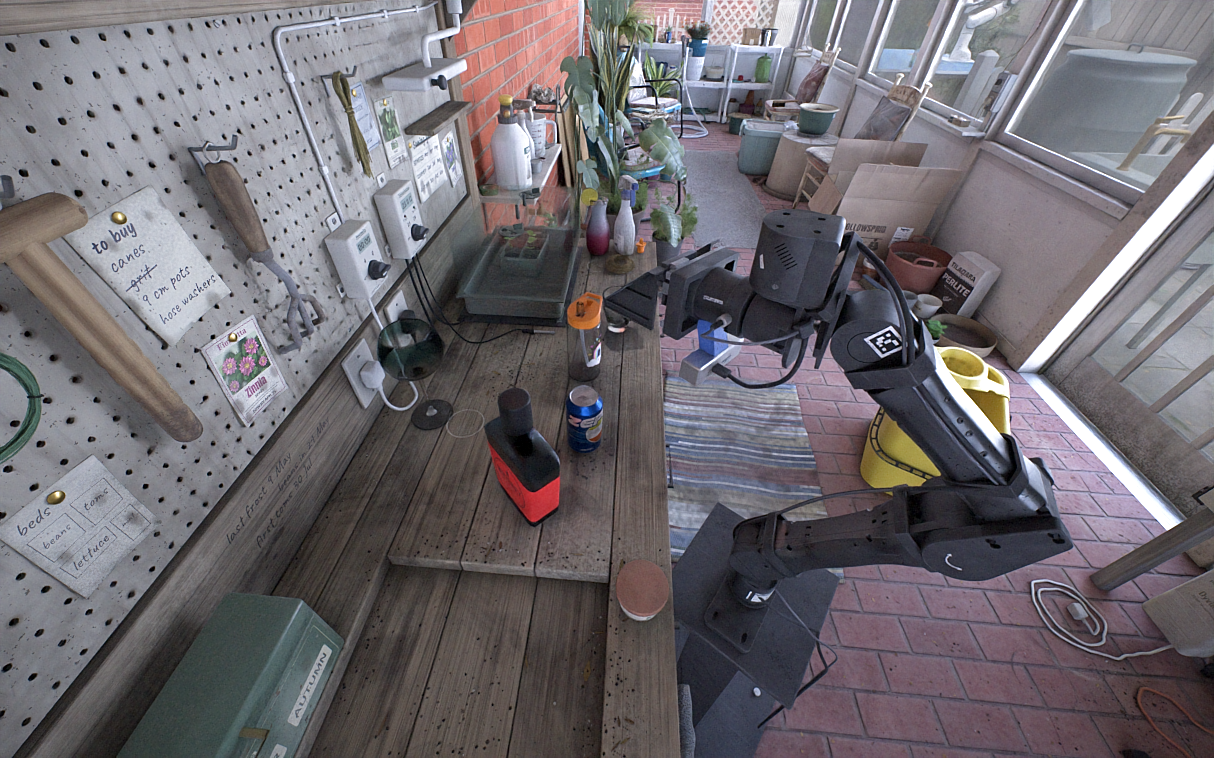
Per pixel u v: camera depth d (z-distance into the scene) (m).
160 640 0.463
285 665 0.463
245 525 0.563
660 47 5.656
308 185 0.650
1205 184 1.671
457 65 0.925
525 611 0.627
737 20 7.275
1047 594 1.477
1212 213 1.663
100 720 0.412
